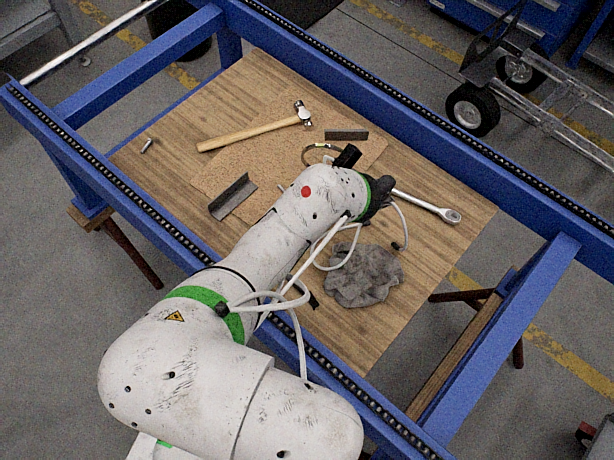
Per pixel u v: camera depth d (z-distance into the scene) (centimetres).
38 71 145.5
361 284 120.9
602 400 188.0
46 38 270.8
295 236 90.7
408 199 133.8
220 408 50.8
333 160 106.4
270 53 161.4
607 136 249.4
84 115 144.0
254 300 70.7
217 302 63.4
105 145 237.8
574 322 202.4
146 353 53.1
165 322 56.9
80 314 198.2
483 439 180.3
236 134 141.6
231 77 155.0
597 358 195.6
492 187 133.7
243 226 130.3
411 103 138.5
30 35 229.4
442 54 273.4
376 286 119.7
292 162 140.0
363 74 142.0
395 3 291.6
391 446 99.5
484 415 184.3
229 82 154.0
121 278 205.9
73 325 196.0
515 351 184.8
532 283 119.7
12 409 180.5
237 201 133.0
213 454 51.7
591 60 261.7
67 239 213.7
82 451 174.6
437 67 268.6
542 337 199.0
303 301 74.6
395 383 189.0
